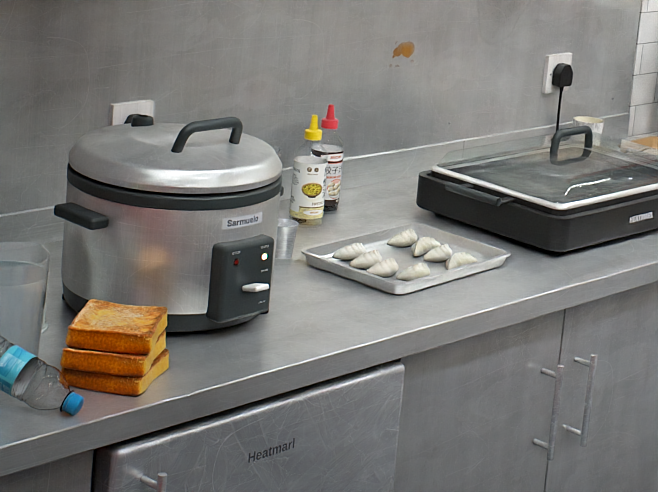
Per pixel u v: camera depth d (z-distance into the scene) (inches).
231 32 123.05
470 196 124.36
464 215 126.95
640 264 123.31
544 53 151.74
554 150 130.91
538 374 117.68
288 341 100.51
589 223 124.07
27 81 110.43
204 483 93.48
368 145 136.35
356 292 110.50
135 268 97.63
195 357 96.47
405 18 136.94
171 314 98.30
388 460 105.22
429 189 128.96
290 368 96.91
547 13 151.01
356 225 125.30
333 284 111.58
